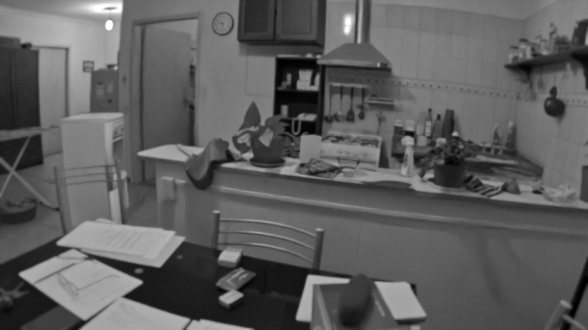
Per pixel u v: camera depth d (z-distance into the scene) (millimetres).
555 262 1267
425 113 2968
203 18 3394
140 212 3212
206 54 3466
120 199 1835
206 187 1680
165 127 4489
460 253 1404
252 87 3393
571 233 1213
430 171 2352
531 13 2281
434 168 1440
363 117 3105
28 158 4360
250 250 1709
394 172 1676
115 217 2123
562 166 1767
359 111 3139
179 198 1773
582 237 1208
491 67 2698
